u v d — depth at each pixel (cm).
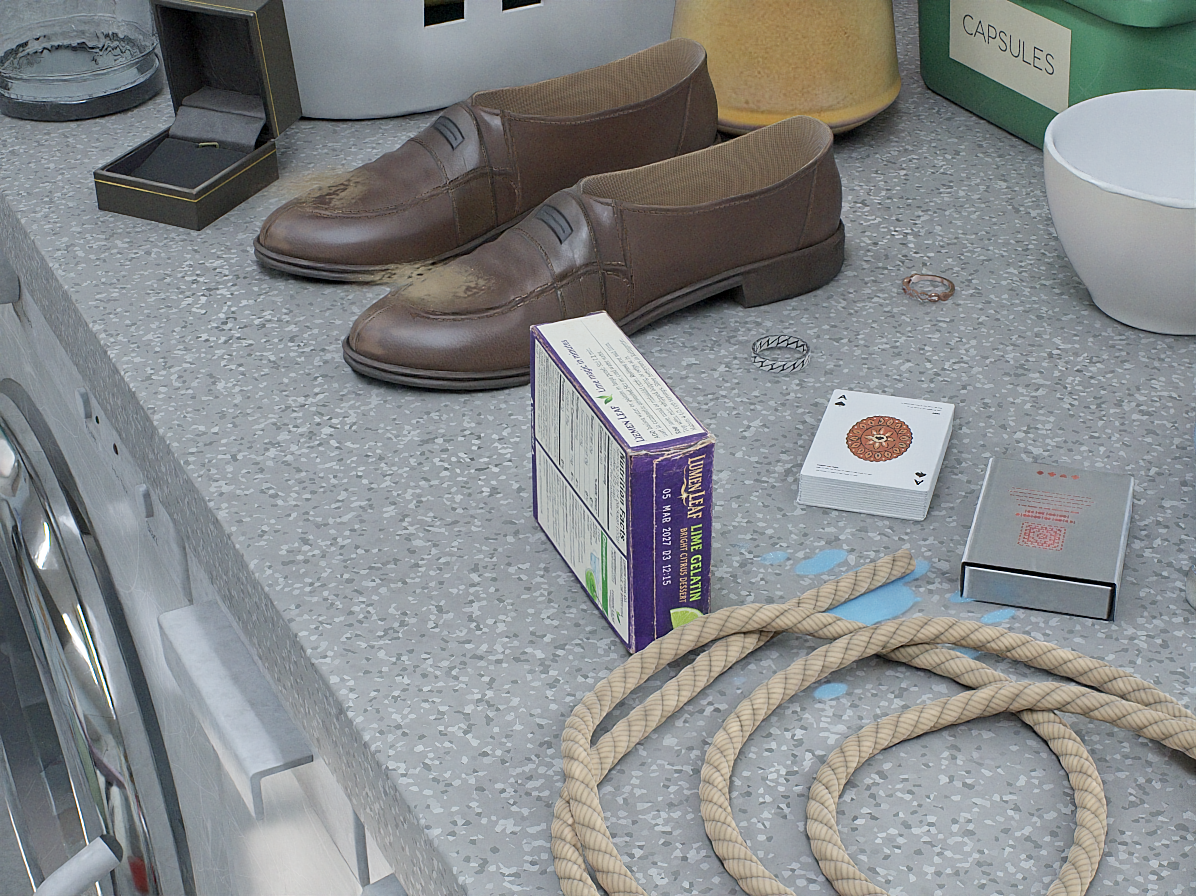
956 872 57.8
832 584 67.7
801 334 83.7
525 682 65.2
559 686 65.0
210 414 79.3
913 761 61.8
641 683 64.5
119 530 113.5
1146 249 79.4
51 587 119.1
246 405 79.8
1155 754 61.8
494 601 68.9
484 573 70.2
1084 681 64.3
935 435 74.8
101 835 117.8
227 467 76.1
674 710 63.5
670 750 62.4
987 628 64.9
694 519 64.2
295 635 67.6
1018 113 98.3
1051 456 75.8
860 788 60.8
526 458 76.3
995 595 68.1
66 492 144.6
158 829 117.7
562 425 67.6
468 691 64.9
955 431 77.3
